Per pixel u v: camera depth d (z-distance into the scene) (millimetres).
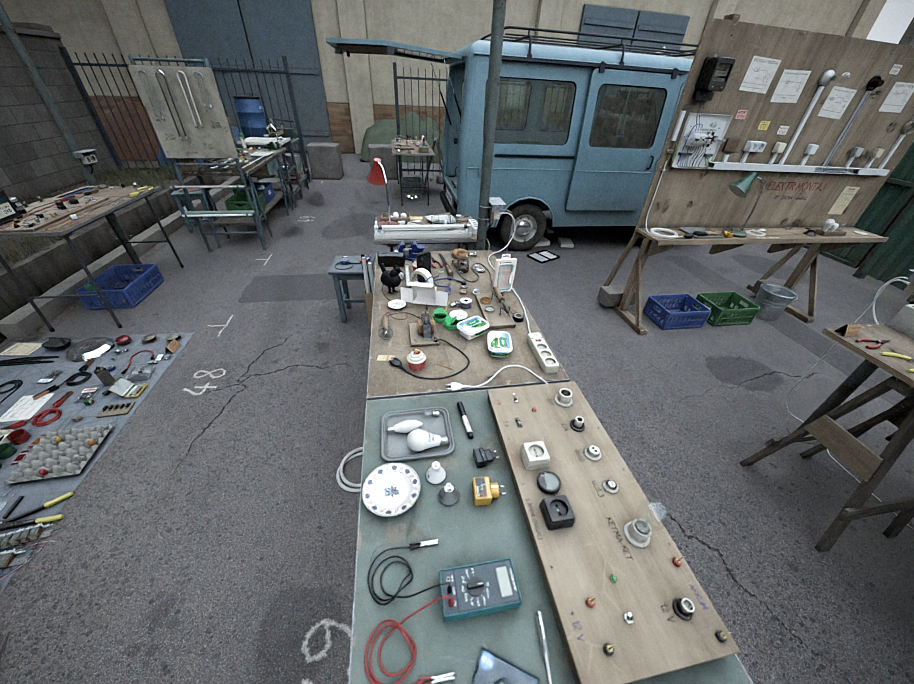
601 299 3054
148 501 1518
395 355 1262
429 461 914
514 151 3366
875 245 3805
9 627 1143
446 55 2964
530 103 4268
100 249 3743
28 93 4411
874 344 1270
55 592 1230
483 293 1633
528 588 690
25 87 4376
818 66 2026
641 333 2758
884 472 1270
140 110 6969
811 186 2524
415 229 2228
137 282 2794
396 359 1223
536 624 643
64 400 1946
